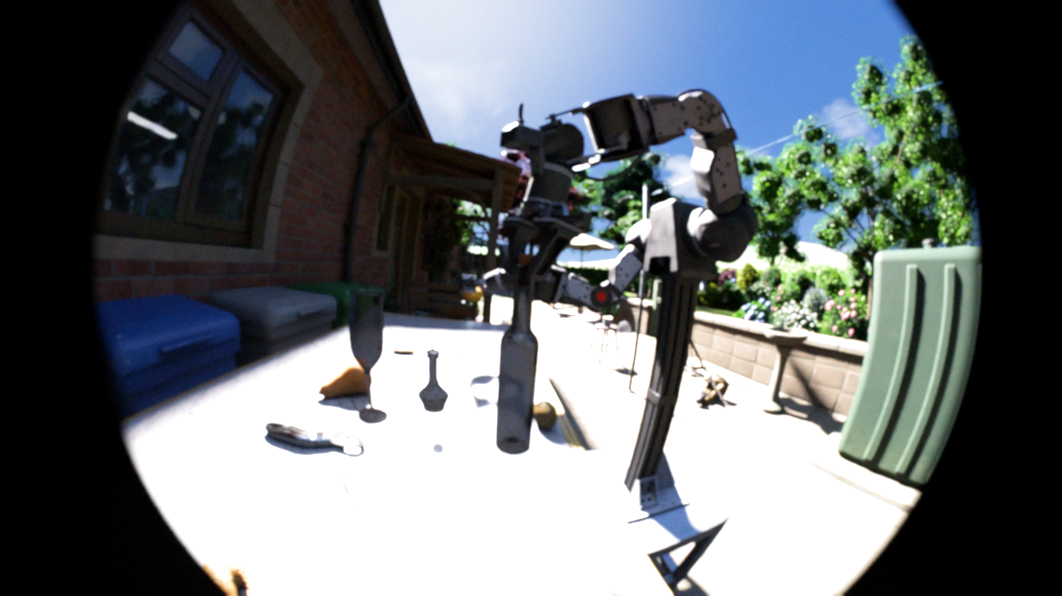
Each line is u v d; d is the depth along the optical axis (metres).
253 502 0.083
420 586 0.094
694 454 1.203
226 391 0.216
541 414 0.402
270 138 0.899
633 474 0.533
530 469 0.297
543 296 0.654
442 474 0.262
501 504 0.225
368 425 0.325
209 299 0.467
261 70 0.612
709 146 0.318
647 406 0.566
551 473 0.290
